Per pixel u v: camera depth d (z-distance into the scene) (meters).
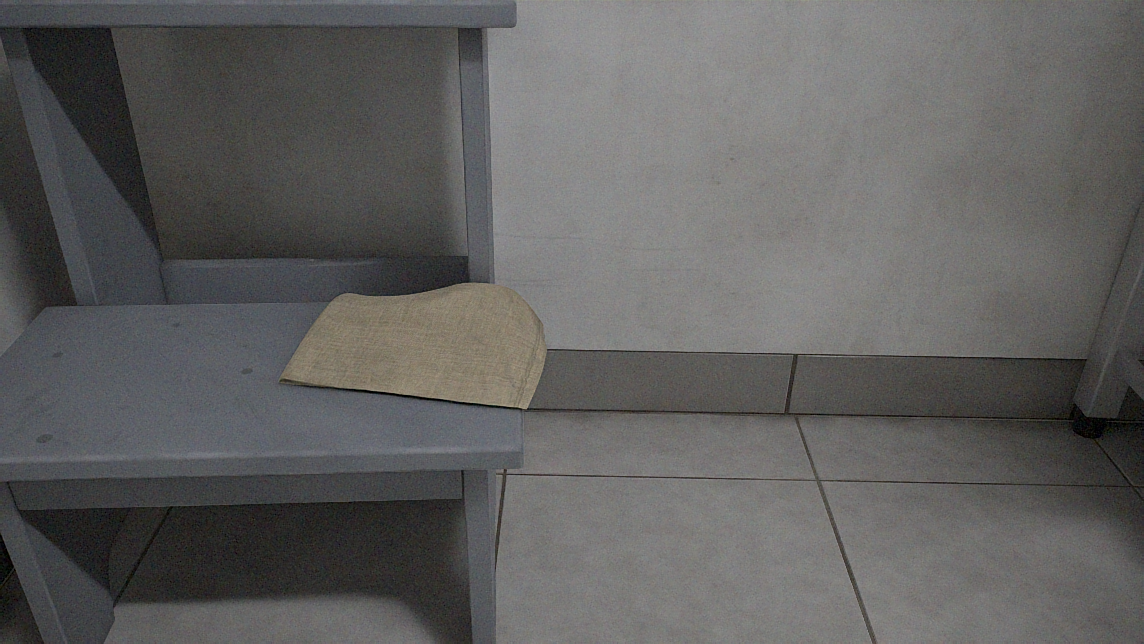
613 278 0.984
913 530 0.901
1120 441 1.032
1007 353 1.022
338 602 0.812
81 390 0.656
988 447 1.019
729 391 1.054
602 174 0.925
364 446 0.603
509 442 0.608
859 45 0.858
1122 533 0.901
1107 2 0.835
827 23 0.848
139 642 0.771
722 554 0.869
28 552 0.658
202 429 0.617
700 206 0.941
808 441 1.025
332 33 0.860
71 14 0.634
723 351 1.027
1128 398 1.050
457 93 0.887
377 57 0.871
